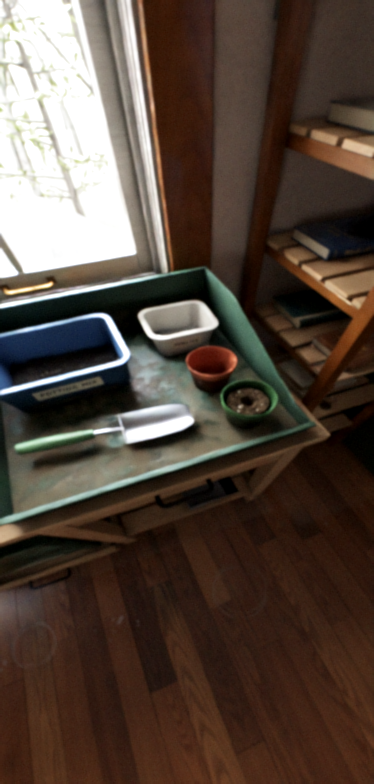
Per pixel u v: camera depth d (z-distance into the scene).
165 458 0.514
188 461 0.471
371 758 0.790
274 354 1.049
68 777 0.781
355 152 0.406
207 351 0.580
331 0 0.407
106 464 0.510
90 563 1.088
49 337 0.610
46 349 0.631
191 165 0.509
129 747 0.811
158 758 0.798
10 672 0.909
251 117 0.492
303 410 0.577
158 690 0.879
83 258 0.690
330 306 0.797
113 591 1.034
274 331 0.795
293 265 0.615
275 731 0.824
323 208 0.686
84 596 1.026
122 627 0.972
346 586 1.030
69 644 0.948
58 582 1.053
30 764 0.795
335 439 1.290
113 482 0.489
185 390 0.608
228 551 1.104
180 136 0.470
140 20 0.365
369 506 1.196
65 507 0.467
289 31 0.388
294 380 0.914
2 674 0.907
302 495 1.228
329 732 0.821
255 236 0.640
